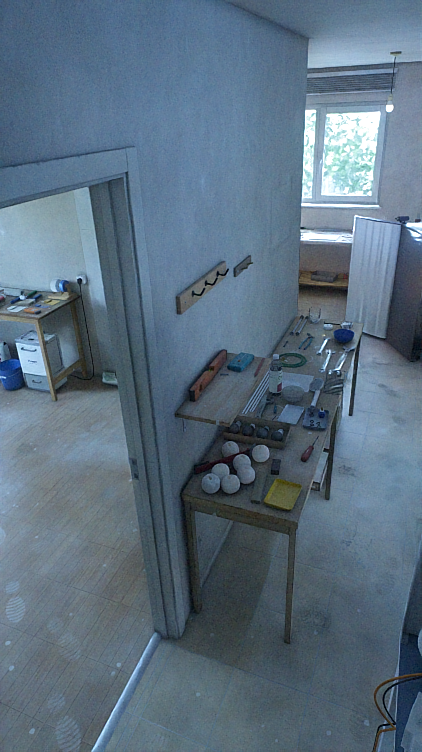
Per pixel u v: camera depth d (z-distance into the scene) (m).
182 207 1.748
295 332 3.535
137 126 1.409
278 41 2.476
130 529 2.988
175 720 2.046
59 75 1.093
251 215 2.474
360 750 1.926
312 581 2.614
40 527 3.031
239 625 2.408
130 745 1.972
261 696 2.116
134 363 1.672
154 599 2.269
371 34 2.932
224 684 2.165
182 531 2.210
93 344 4.601
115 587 2.628
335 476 3.339
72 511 3.142
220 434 2.470
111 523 3.037
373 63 5.271
